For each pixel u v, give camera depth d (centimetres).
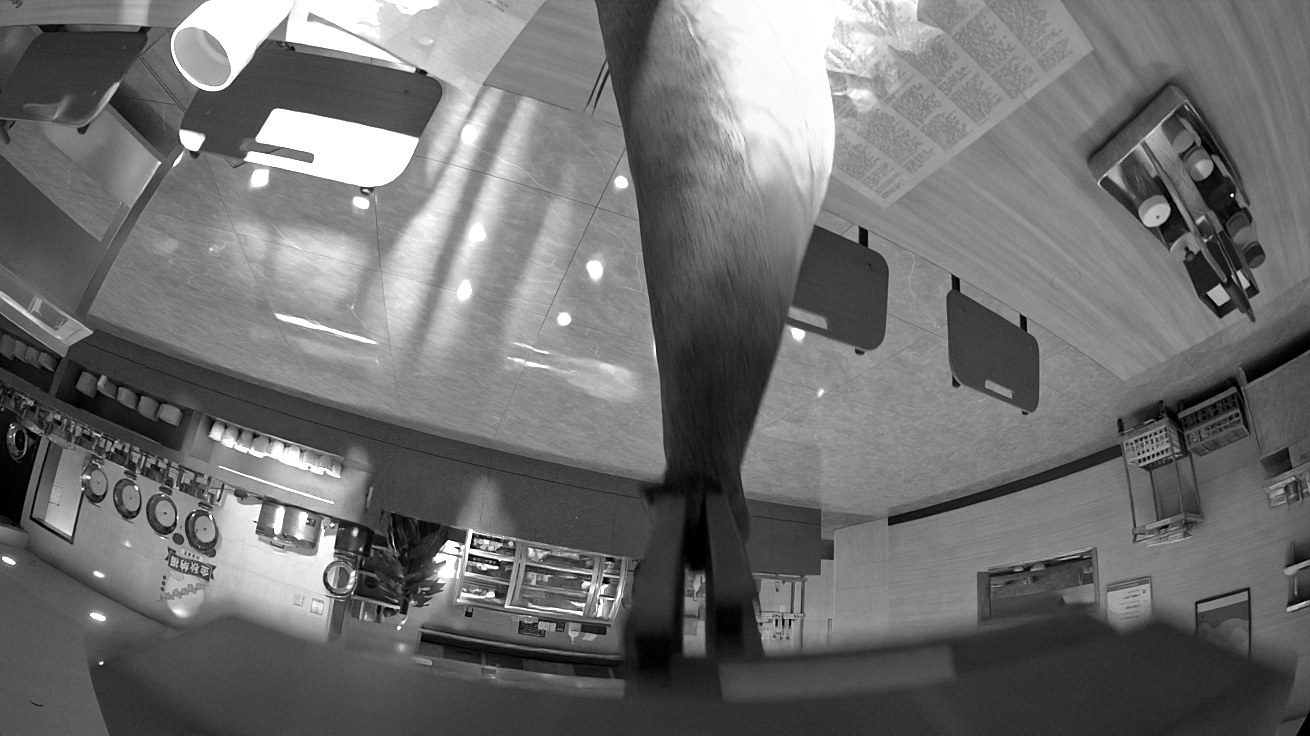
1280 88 23.6
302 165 53.9
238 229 194.4
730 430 12.4
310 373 346.7
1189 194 43.2
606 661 704.8
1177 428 245.8
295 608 469.7
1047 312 73.6
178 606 405.2
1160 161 41.2
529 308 237.2
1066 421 294.0
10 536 286.1
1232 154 35.1
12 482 391.5
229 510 478.8
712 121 14.6
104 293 264.0
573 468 475.5
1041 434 318.0
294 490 399.3
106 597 358.6
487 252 201.9
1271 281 49.4
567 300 228.3
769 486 479.2
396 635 641.2
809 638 682.5
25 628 142.8
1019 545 401.7
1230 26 22.7
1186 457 260.3
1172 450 231.3
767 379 13.6
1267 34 20.0
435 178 165.9
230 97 51.6
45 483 368.6
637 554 463.8
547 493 457.2
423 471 423.6
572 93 51.2
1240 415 193.5
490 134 147.9
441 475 428.3
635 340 254.3
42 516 357.3
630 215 176.5
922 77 43.3
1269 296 52.7
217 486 482.3
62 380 298.9
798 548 525.9
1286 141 28.3
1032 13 33.3
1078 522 347.5
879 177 56.3
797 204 15.8
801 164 16.5
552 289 221.7
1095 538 325.6
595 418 356.3
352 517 384.4
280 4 36.5
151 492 439.1
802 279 77.7
